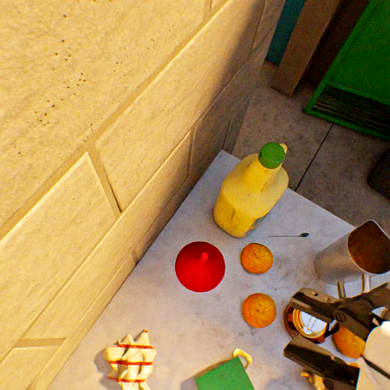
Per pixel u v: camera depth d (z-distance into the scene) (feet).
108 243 1.649
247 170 2.104
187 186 2.615
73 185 1.032
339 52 5.458
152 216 2.134
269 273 2.579
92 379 2.201
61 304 1.535
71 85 0.775
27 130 0.729
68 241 1.224
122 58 0.895
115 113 1.030
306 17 5.541
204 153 2.476
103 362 2.246
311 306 0.993
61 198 1.011
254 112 6.847
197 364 2.281
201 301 2.455
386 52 5.240
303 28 5.716
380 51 5.260
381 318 0.939
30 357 1.569
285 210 2.813
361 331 0.897
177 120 1.548
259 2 1.670
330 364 1.027
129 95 1.035
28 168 0.802
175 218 2.711
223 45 1.544
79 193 1.095
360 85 5.914
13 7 0.550
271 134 6.647
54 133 0.815
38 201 0.924
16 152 0.736
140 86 1.076
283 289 2.535
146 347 2.202
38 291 1.233
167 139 1.569
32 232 0.973
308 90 7.203
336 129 6.817
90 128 0.943
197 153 2.274
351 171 6.419
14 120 0.681
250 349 2.344
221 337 2.363
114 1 0.750
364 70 5.637
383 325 0.835
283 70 6.622
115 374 2.157
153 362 2.267
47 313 1.442
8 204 0.810
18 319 1.215
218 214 2.540
